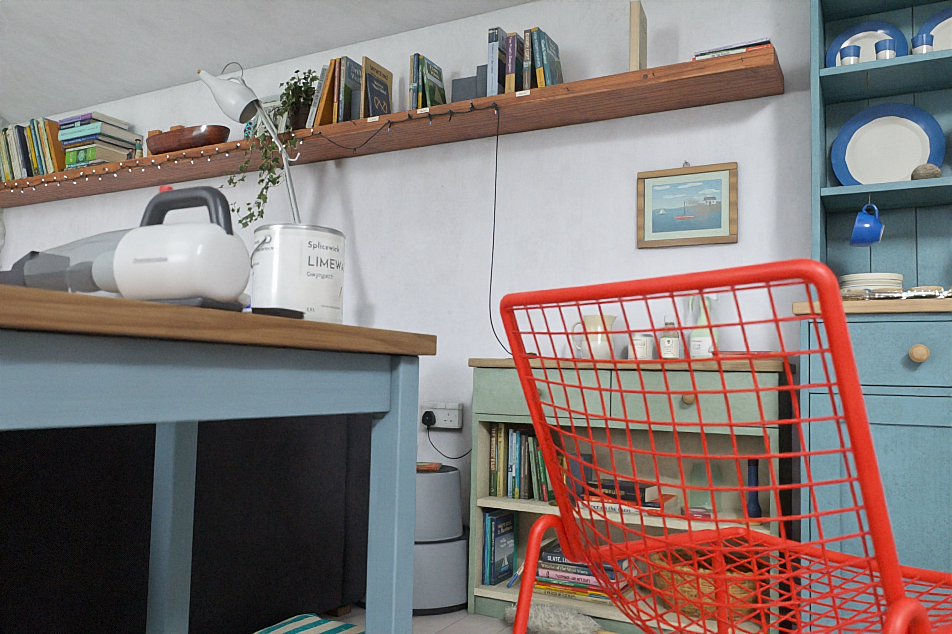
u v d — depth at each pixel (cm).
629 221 239.0
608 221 242.3
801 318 66.7
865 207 186.5
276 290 118.3
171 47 324.7
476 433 224.1
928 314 159.1
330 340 100.3
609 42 246.5
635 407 201.8
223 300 86.7
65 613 138.4
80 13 319.5
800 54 218.2
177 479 141.7
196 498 164.9
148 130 352.5
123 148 348.0
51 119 389.6
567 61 253.1
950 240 194.8
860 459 67.0
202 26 309.4
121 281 87.4
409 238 278.4
